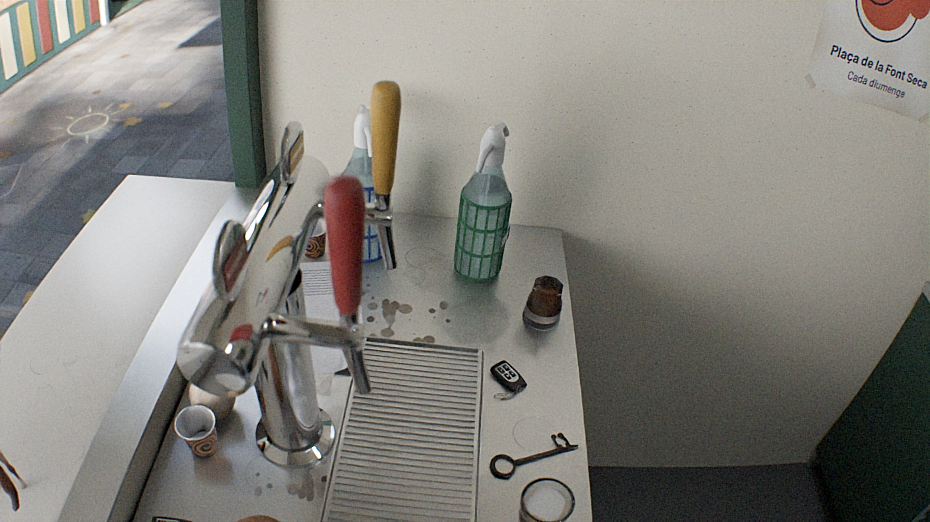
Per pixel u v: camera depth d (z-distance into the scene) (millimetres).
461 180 1254
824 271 1343
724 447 1804
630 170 1215
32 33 4250
